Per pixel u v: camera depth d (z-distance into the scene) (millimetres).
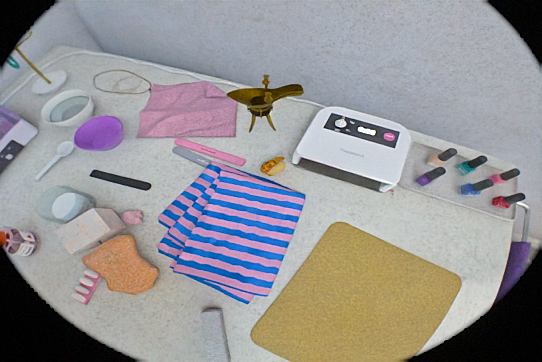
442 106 538
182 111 503
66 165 454
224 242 364
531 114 442
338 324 313
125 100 545
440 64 443
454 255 362
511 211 392
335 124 428
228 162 456
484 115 507
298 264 362
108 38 766
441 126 598
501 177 394
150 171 447
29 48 610
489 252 360
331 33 476
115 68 609
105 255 328
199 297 336
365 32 445
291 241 380
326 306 327
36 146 480
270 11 477
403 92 548
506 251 359
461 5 322
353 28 447
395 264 356
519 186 676
